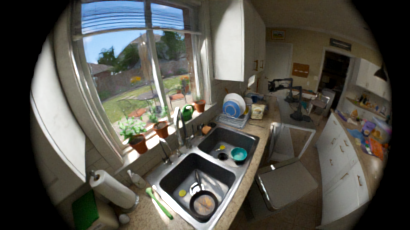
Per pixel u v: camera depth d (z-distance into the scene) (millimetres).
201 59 918
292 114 1321
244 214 981
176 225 372
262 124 1073
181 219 401
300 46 2135
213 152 1046
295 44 2192
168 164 704
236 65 845
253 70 1096
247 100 1658
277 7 1266
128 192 423
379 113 850
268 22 2156
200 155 784
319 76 2149
